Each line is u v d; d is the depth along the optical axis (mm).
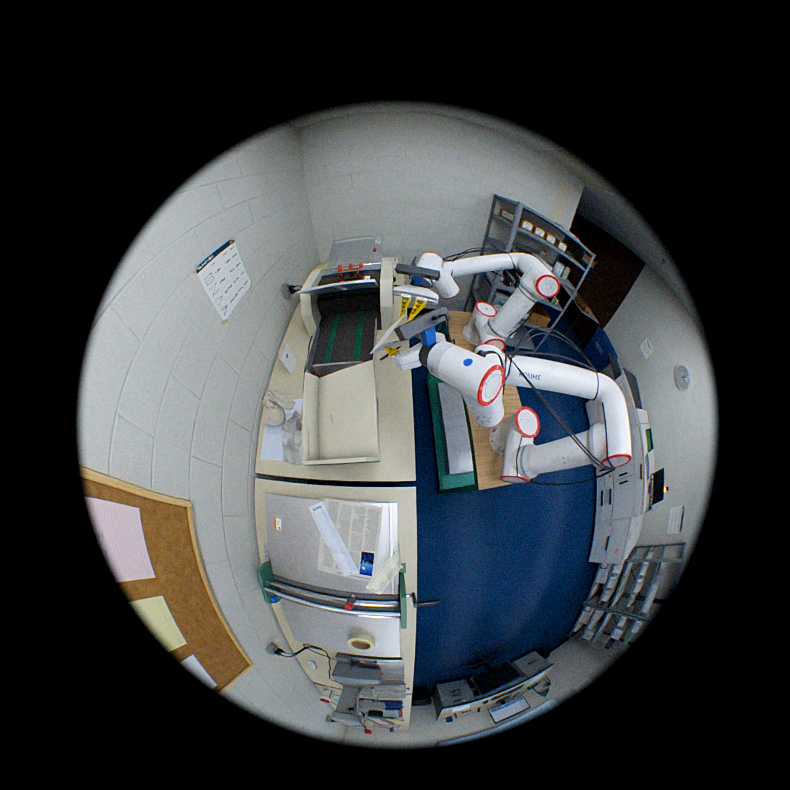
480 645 978
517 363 412
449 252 1386
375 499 804
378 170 436
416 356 442
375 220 1041
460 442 1510
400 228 1145
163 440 253
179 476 318
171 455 290
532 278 450
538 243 926
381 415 916
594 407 1654
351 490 813
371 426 661
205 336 425
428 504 1602
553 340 2272
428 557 1453
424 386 1933
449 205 826
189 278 188
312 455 697
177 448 327
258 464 831
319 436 742
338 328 988
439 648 1025
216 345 511
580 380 333
